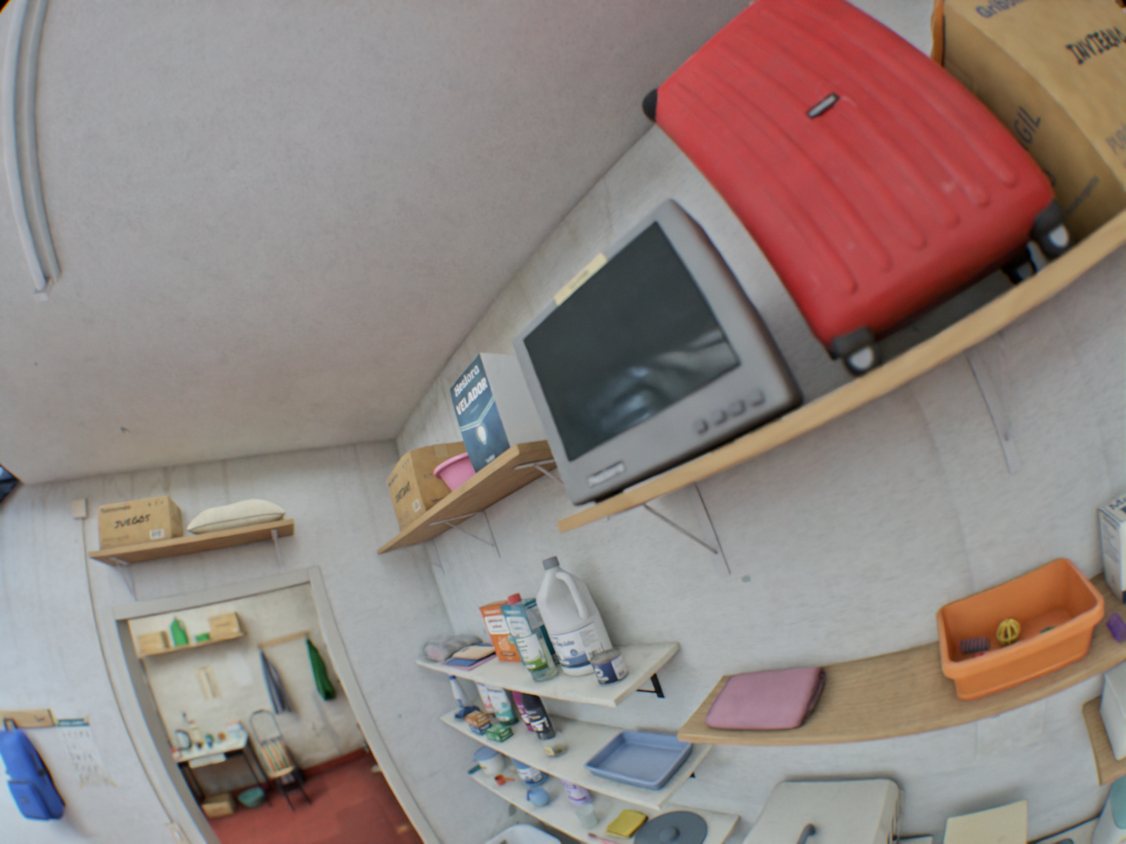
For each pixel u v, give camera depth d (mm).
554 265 973
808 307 362
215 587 1095
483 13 365
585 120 645
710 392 420
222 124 332
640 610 883
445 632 1678
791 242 352
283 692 3020
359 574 1542
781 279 392
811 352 563
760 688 556
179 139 299
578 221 896
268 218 557
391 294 955
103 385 586
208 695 2485
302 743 2932
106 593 730
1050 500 272
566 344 558
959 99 155
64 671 431
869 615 505
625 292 481
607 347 507
